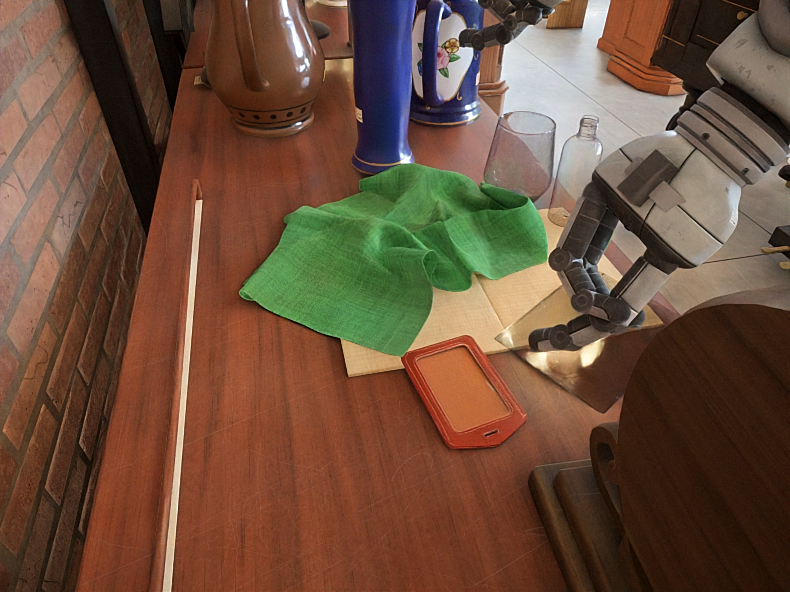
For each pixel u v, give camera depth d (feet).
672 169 1.038
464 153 2.553
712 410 0.700
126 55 2.712
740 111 0.985
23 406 1.652
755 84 0.957
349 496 1.239
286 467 1.294
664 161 1.027
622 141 9.925
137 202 3.085
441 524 1.190
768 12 0.937
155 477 1.272
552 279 1.822
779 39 0.920
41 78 2.106
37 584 1.586
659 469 0.829
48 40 2.244
